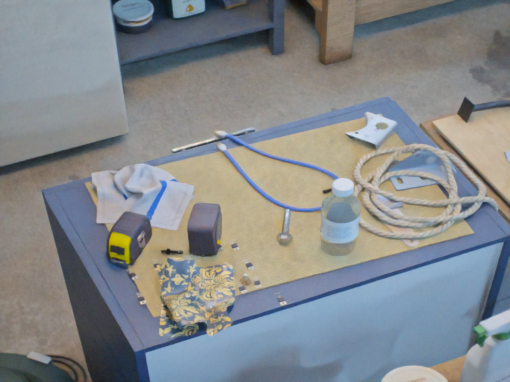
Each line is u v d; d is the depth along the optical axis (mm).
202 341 2180
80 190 2357
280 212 2310
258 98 3819
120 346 2230
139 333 2122
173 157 2420
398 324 2423
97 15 3190
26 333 3198
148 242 2260
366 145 2433
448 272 2325
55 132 3493
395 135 2452
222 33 3802
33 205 3511
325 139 2445
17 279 3323
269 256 2235
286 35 4030
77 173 3598
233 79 3881
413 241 2256
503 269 2376
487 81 3868
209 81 3875
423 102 3803
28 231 3443
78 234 2280
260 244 2255
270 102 3806
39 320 3227
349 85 3859
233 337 2211
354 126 2470
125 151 3660
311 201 2329
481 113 2693
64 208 2325
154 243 2258
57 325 3216
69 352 3156
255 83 3867
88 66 3329
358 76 3888
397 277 2264
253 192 2346
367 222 2291
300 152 2420
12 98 3318
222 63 3934
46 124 3452
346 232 2169
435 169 2379
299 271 2210
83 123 3507
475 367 2119
